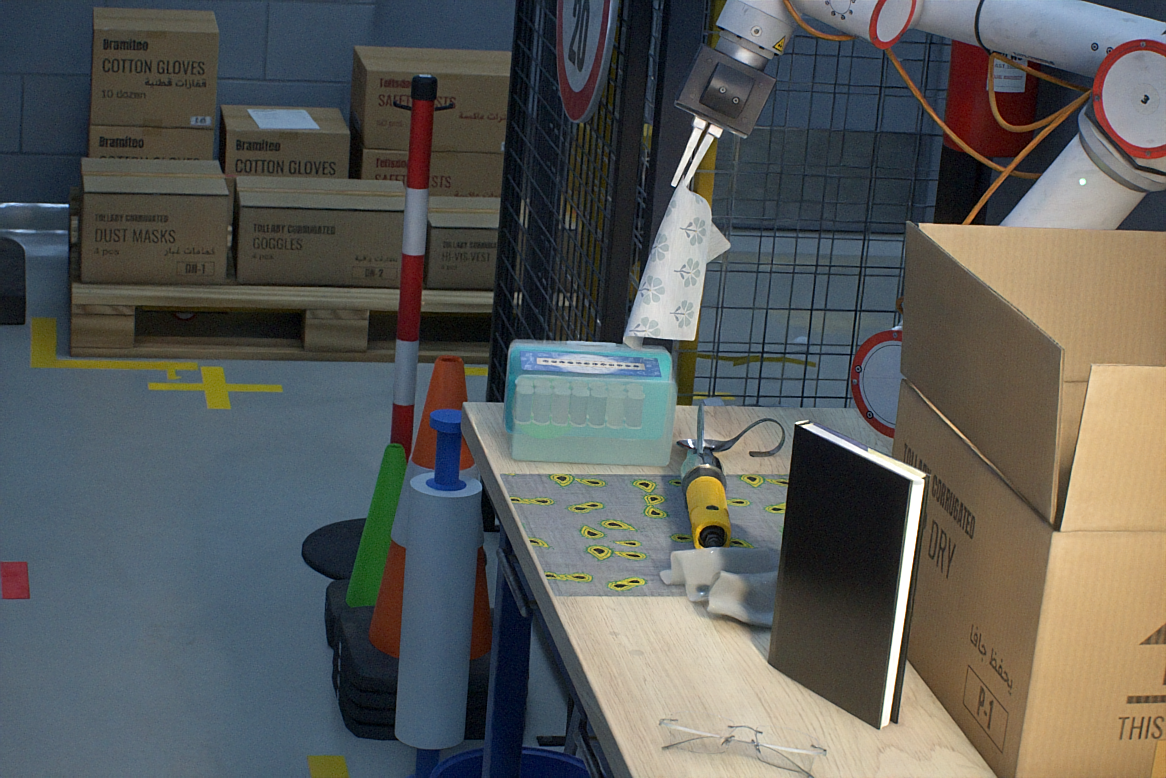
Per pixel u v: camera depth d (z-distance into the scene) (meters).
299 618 4.643
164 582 4.745
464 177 6.617
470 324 6.406
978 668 2.324
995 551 2.291
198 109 6.441
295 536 5.009
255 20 6.816
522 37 4.792
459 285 6.159
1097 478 2.155
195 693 4.314
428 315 6.287
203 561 4.854
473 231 6.125
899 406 2.539
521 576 3.057
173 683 4.343
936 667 2.427
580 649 2.476
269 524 5.057
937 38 7.409
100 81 6.377
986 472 2.315
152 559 4.842
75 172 6.854
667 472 2.960
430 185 6.607
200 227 5.988
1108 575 2.191
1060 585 2.185
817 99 7.402
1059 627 2.197
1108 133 2.577
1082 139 2.612
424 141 4.698
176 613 4.617
